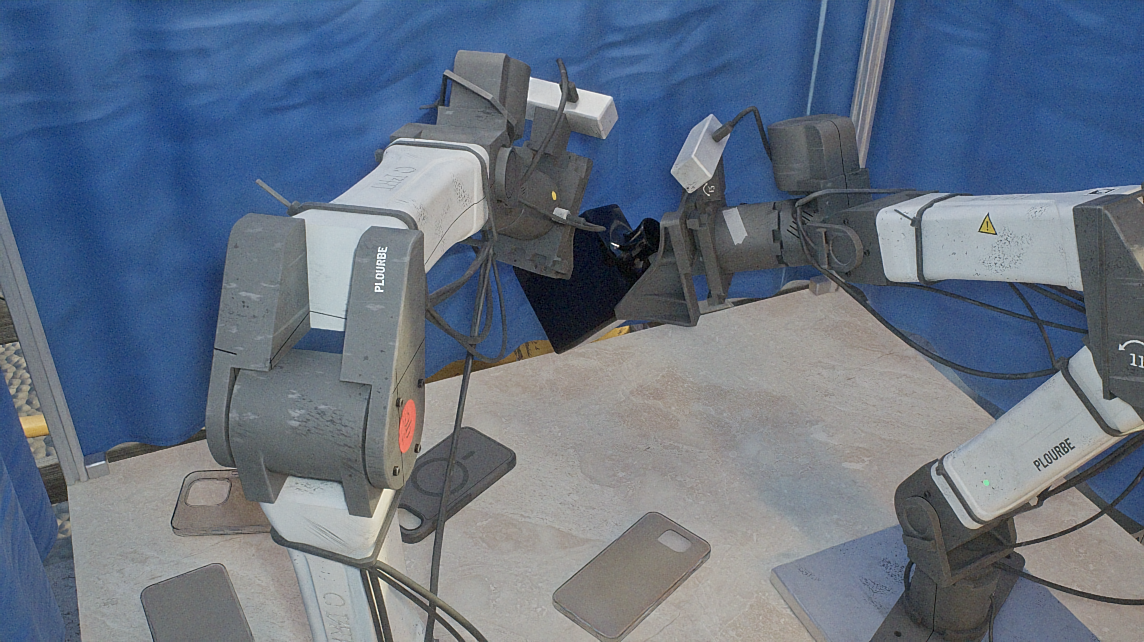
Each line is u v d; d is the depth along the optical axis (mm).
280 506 555
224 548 1006
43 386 1007
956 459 821
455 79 774
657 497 1067
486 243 707
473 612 948
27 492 957
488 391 1200
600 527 1033
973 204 759
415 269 526
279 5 953
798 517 1046
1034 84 1036
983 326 1171
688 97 1171
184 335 1084
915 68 1181
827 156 870
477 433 1124
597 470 1097
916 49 1176
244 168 1006
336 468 523
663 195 1223
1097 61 969
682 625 939
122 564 989
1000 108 1090
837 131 871
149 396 1085
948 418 1170
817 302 1350
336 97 1011
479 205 697
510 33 1055
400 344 516
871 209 822
